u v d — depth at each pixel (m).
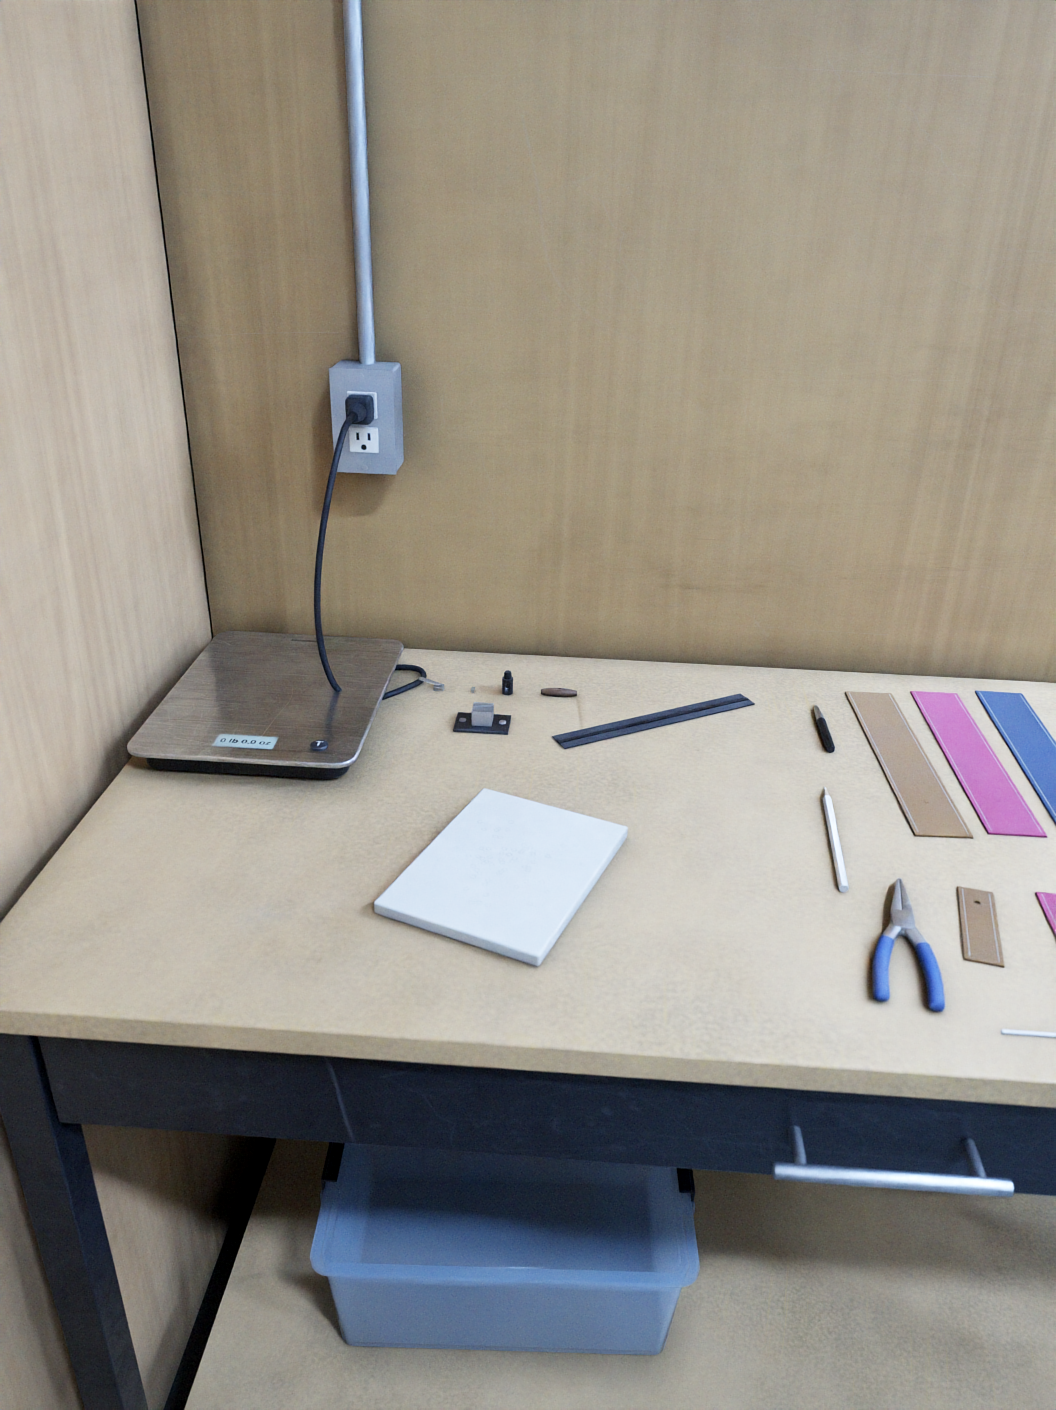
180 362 1.230
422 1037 0.776
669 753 1.147
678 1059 0.768
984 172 1.090
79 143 0.976
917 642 1.327
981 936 0.889
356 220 1.127
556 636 1.355
